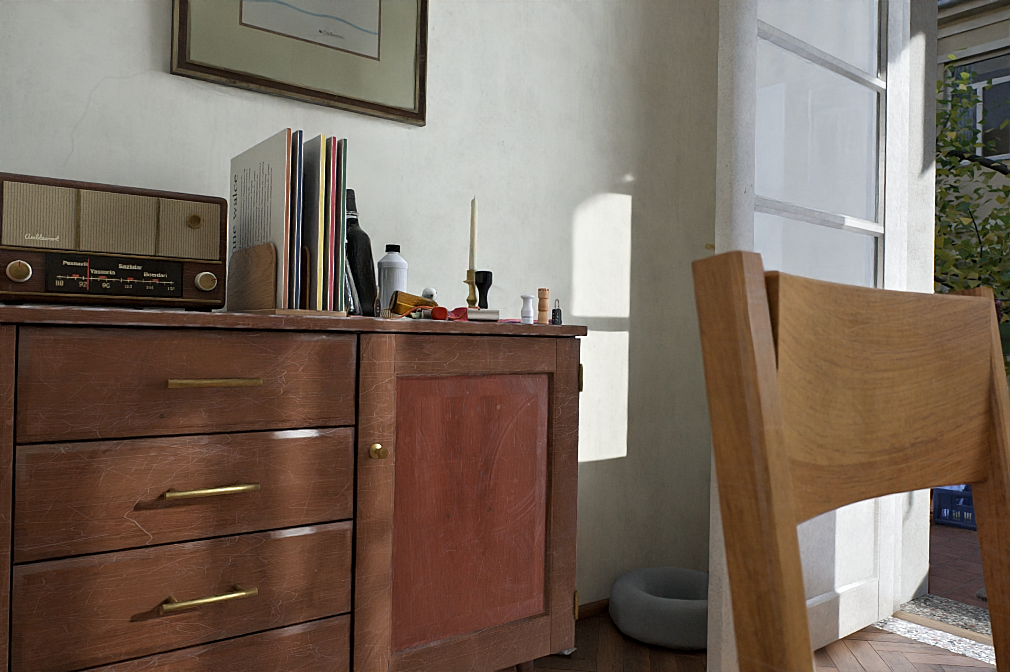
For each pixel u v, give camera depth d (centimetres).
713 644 176.4
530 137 215.5
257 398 125.1
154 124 156.0
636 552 242.6
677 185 253.2
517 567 158.1
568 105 224.0
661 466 249.4
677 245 253.4
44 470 106.9
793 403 44.1
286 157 132.5
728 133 176.2
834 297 49.1
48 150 144.8
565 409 165.6
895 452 55.3
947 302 58.8
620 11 236.7
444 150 198.3
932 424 58.0
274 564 127.0
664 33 248.9
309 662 130.7
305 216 141.2
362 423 136.5
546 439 163.4
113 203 127.9
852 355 51.2
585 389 228.8
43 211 122.3
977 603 247.0
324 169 136.8
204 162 162.1
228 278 154.0
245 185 149.5
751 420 39.7
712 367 41.6
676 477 253.9
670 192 251.1
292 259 134.7
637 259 241.9
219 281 137.9
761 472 39.3
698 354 260.2
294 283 133.7
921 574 253.3
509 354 156.3
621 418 238.1
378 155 186.8
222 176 164.3
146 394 114.9
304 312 135.4
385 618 139.5
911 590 249.1
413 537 143.2
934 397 58.1
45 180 122.8
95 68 149.5
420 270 194.2
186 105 159.8
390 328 138.5
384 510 139.3
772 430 40.1
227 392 122.2
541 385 162.1
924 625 226.2
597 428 231.9
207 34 160.4
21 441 105.7
